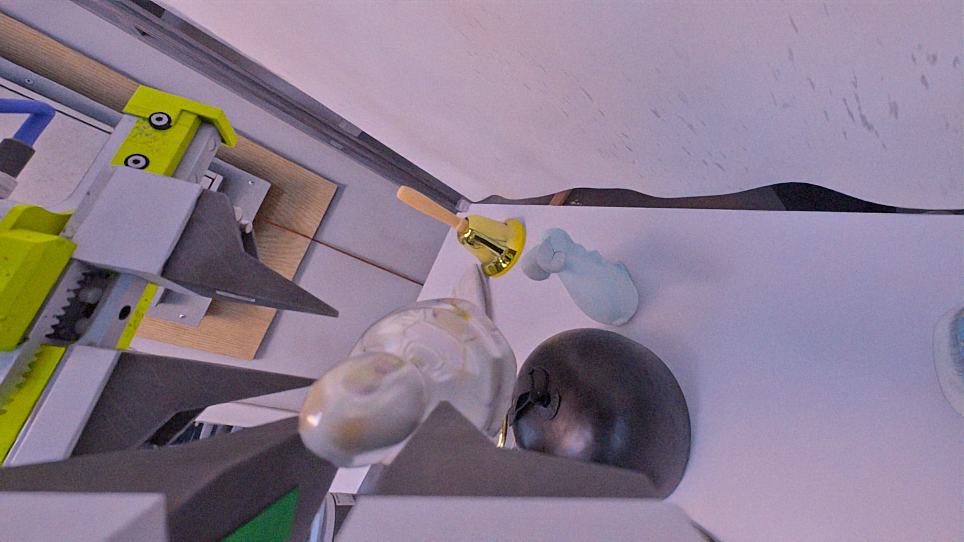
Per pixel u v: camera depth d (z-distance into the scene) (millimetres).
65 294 117
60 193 649
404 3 239
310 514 75
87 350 111
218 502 50
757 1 143
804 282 217
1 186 134
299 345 1019
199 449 60
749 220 255
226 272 133
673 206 529
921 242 185
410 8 241
